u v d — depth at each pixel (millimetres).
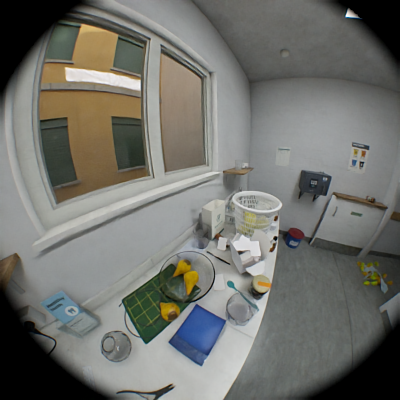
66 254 168
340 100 686
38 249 90
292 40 386
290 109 1141
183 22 240
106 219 271
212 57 513
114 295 281
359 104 534
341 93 636
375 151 581
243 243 465
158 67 327
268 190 1732
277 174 1569
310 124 1062
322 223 1208
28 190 94
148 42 236
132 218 372
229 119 897
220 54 570
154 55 284
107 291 259
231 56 707
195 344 176
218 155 845
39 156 115
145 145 431
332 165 1046
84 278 204
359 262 736
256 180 1803
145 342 158
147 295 324
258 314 260
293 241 1402
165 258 525
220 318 259
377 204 600
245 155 1495
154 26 182
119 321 198
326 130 959
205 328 227
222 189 1021
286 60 663
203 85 624
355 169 841
